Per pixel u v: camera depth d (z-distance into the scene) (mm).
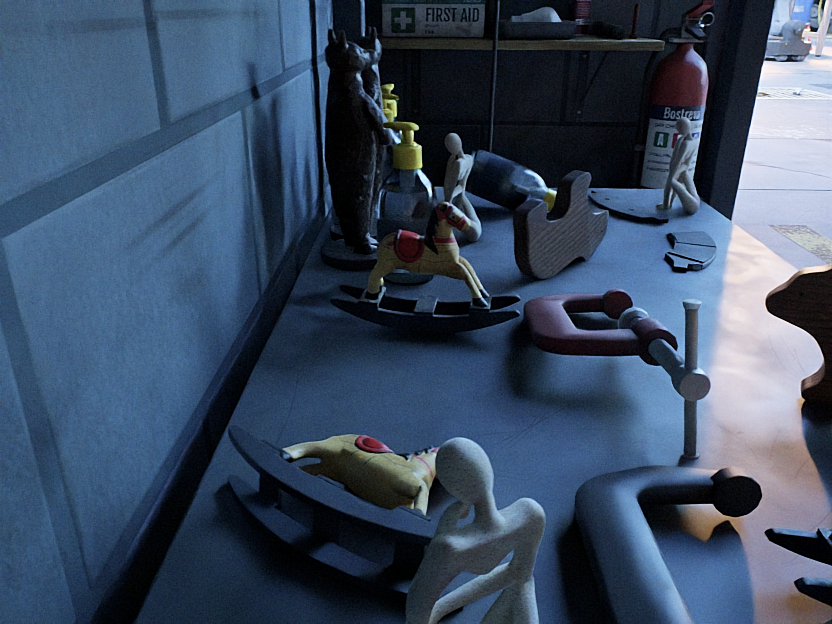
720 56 1695
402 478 387
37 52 303
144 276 422
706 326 639
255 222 699
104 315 370
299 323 640
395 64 1746
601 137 1811
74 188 338
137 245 411
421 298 643
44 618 315
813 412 506
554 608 341
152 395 437
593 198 1025
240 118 635
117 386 386
